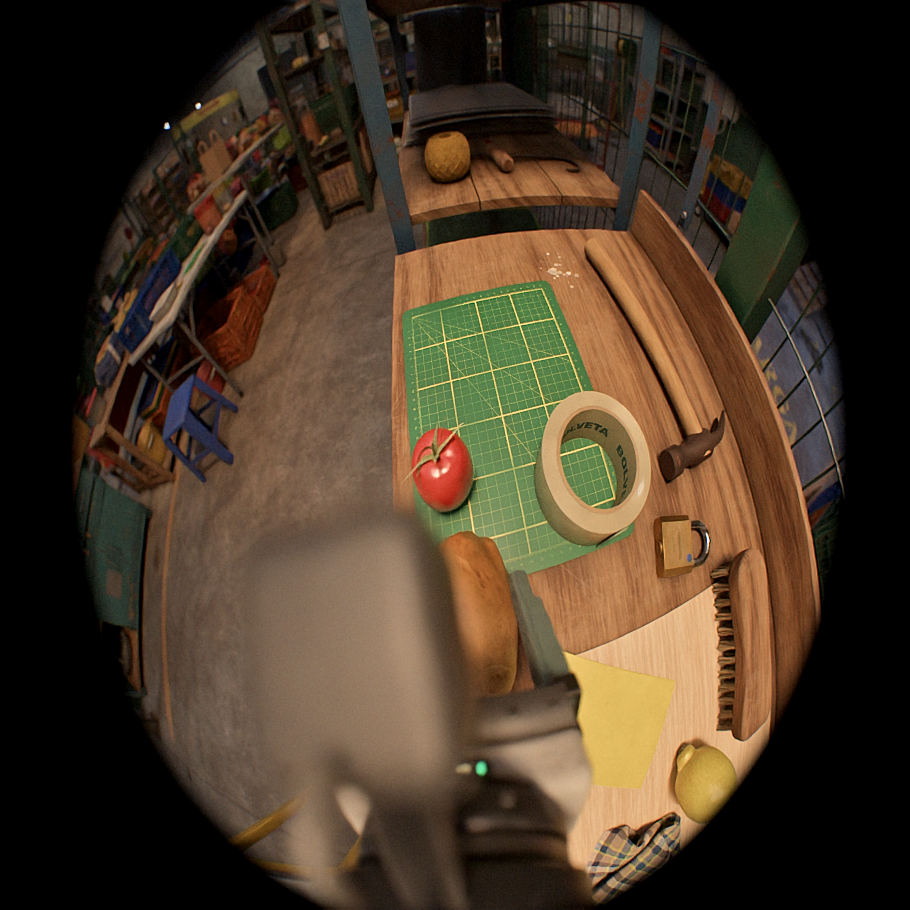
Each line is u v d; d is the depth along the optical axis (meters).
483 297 0.372
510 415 0.303
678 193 2.069
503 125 0.550
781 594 0.156
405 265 0.424
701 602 0.203
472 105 0.539
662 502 0.250
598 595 0.230
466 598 0.176
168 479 1.336
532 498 0.269
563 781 0.051
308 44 1.289
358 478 1.232
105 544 0.768
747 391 0.225
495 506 0.270
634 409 0.292
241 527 1.204
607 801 0.148
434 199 0.430
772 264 0.155
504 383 0.318
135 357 0.884
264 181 2.524
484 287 0.383
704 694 0.165
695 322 0.309
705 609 0.199
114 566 0.817
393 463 0.302
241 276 2.061
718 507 0.234
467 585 0.181
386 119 0.283
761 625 0.136
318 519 1.181
